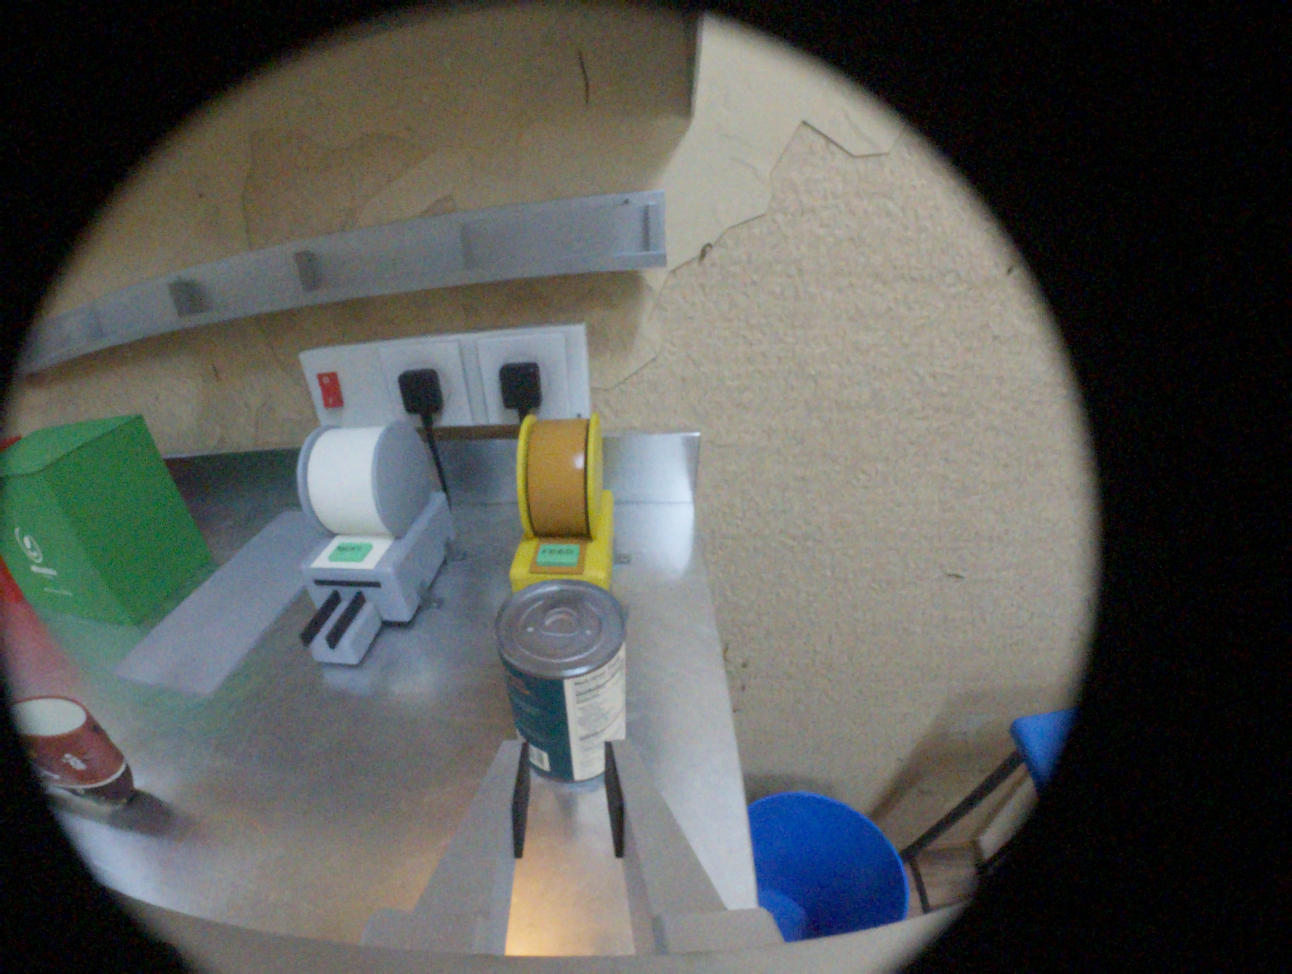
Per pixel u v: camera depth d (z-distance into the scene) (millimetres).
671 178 377
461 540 508
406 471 408
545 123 367
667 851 88
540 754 262
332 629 346
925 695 659
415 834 258
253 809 275
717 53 315
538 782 279
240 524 591
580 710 234
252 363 532
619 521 509
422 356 459
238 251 461
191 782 292
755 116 339
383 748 307
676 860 85
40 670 389
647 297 435
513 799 115
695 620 377
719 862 231
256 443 596
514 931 214
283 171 413
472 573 457
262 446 587
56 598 453
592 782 276
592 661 225
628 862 101
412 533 409
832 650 638
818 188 361
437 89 361
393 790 282
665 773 276
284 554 513
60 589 438
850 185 354
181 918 51
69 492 369
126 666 384
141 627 434
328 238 410
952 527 508
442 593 436
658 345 457
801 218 377
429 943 63
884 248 376
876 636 613
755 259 402
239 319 504
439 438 540
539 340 434
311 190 421
